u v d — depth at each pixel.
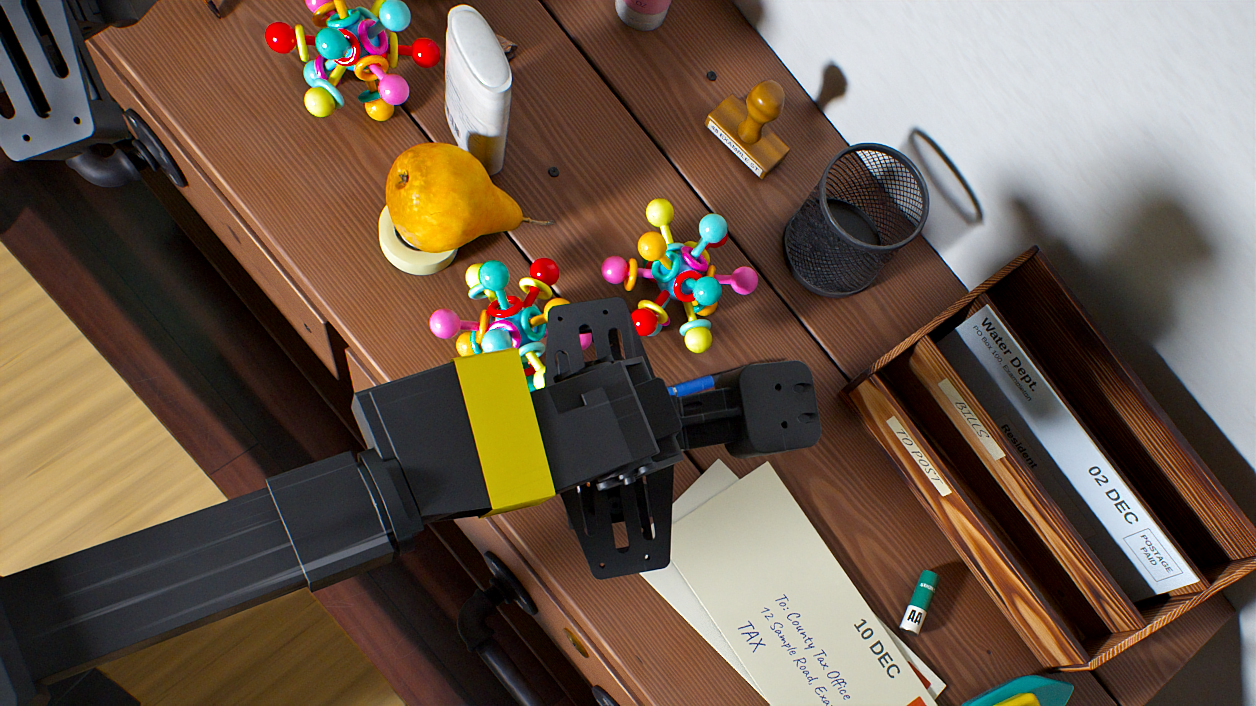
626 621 0.826
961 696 0.874
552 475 0.490
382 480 0.465
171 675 0.825
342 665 0.852
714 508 0.854
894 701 0.855
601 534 0.621
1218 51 0.647
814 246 0.922
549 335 0.622
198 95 0.836
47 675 0.428
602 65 0.916
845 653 0.854
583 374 0.504
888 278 0.936
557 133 0.895
